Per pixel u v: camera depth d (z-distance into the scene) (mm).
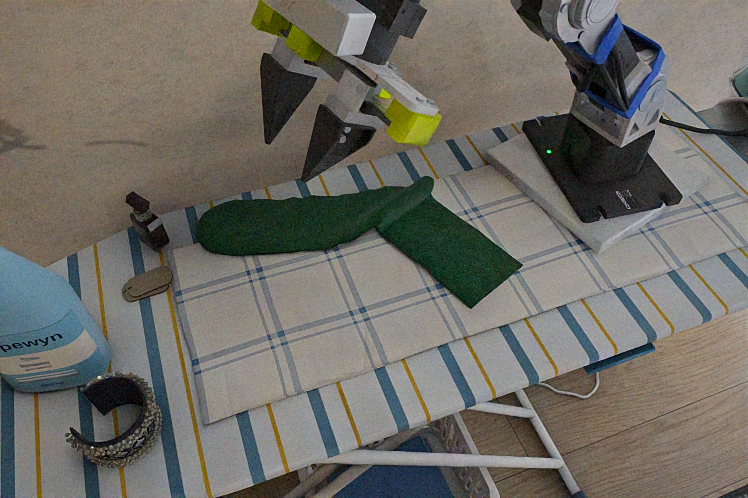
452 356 630
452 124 875
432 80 803
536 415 1472
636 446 1452
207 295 674
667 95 896
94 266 703
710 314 662
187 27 635
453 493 1380
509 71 840
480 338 643
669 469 1417
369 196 757
